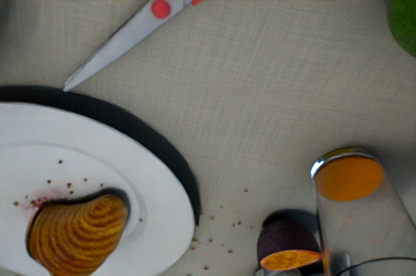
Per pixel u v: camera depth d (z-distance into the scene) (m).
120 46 0.236
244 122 0.284
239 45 0.243
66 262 0.318
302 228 0.333
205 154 0.307
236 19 0.231
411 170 0.307
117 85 0.268
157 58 0.252
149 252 0.378
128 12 0.232
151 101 0.275
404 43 0.190
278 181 0.324
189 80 0.262
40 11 0.235
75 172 0.319
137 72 0.260
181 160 0.313
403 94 0.260
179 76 0.260
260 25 0.233
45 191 0.337
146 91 0.270
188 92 0.269
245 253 0.399
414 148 0.291
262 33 0.236
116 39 0.234
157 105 0.277
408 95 0.261
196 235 0.382
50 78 0.267
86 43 0.247
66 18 0.237
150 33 0.229
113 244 0.332
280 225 0.332
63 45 0.249
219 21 0.233
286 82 0.259
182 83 0.264
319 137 0.289
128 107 0.280
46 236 0.314
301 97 0.266
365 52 0.241
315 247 0.325
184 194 0.308
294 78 0.256
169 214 0.335
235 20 0.232
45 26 0.241
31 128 0.278
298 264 0.349
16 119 0.270
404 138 0.286
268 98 0.268
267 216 0.356
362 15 0.226
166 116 0.284
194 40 0.242
